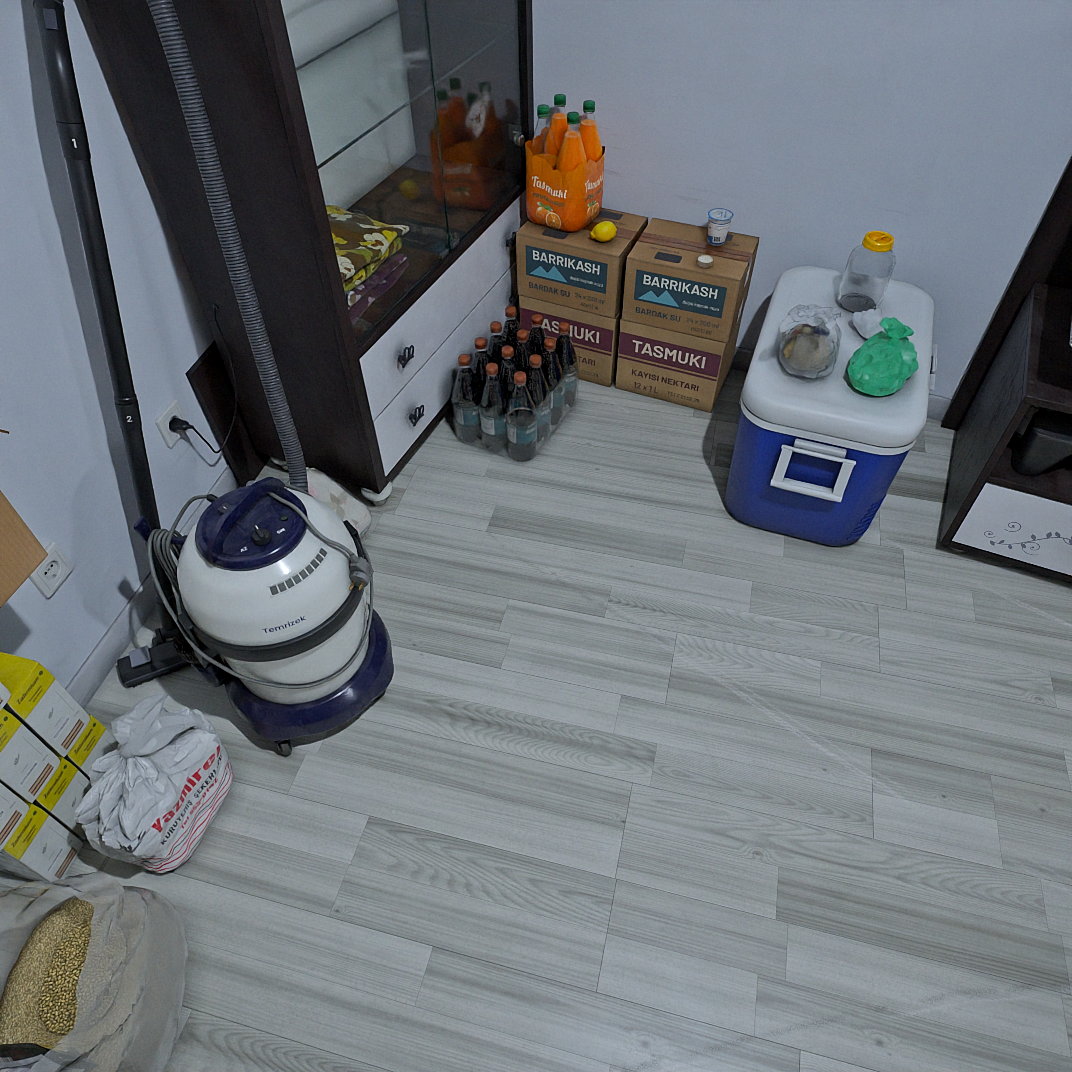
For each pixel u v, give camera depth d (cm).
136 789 134.1
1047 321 176.5
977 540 189.4
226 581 131.5
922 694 171.7
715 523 204.9
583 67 203.7
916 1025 131.3
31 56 132.2
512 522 205.8
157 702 142.0
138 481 156.1
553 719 168.7
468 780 160.0
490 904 144.4
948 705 169.9
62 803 144.4
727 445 224.2
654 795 157.5
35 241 139.5
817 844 150.9
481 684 174.4
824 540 196.9
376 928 142.0
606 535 202.5
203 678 160.5
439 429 229.9
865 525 193.0
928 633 182.0
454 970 137.4
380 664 164.9
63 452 154.4
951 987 134.9
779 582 192.1
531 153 205.5
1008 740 164.5
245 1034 131.5
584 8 193.9
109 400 163.9
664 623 184.6
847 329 189.3
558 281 222.0
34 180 137.0
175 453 188.0
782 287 201.1
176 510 192.3
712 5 182.1
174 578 151.4
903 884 146.0
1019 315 191.2
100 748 151.8
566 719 168.7
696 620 185.0
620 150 214.8
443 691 173.4
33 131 135.1
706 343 217.2
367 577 143.0
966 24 165.4
